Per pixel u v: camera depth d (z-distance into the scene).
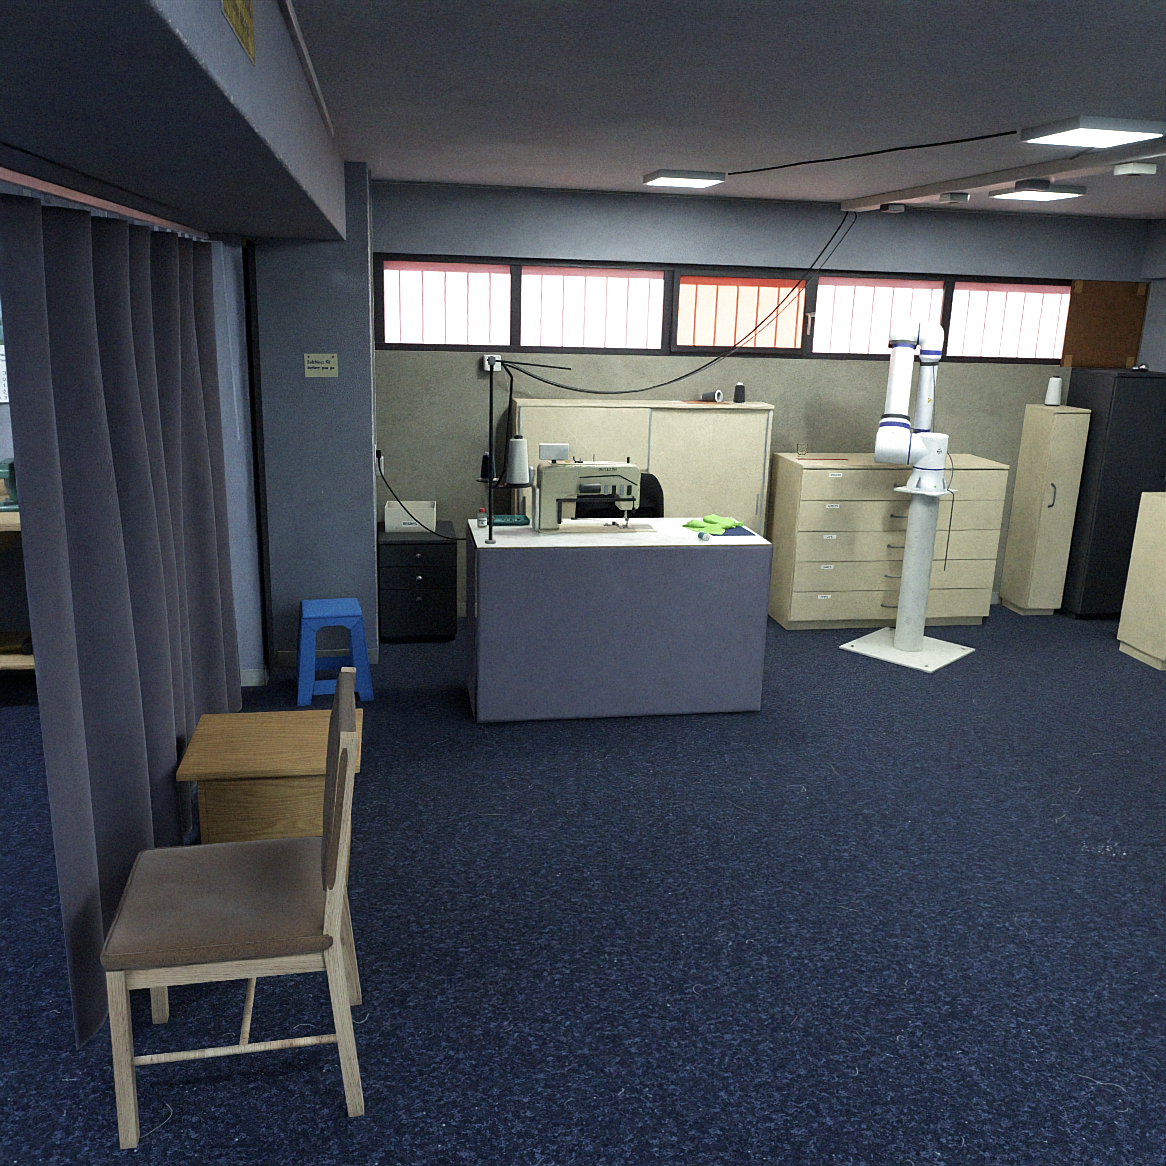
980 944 3.061
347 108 3.240
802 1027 2.687
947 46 2.233
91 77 1.114
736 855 3.516
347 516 5.001
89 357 2.450
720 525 4.740
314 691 4.664
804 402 6.039
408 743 4.308
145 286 2.998
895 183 4.765
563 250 5.577
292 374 4.786
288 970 2.228
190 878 2.393
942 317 6.125
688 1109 2.402
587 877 3.355
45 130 1.515
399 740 4.334
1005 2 1.896
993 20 2.018
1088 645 5.846
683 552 4.437
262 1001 2.721
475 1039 2.608
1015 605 6.448
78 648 2.587
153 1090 2.405
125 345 2.739
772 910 3.203
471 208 5.439
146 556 2.894
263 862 2.464
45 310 2.139
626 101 2.988
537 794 3.903
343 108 3.242
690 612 4.515
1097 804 3.955
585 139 3.737
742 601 4.545
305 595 5.066
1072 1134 2.358
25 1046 2.529
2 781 3.867
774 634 5.870
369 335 4.800
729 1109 2.406
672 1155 2.270
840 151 3.827
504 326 5.720
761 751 4.337
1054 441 6.052
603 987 2.821
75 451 2.467
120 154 1.777
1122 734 4.622
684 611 4.509
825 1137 2.332
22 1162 2.193
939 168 4.199
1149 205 5.317
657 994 2.799
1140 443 6.021
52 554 2.236
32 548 2.178
